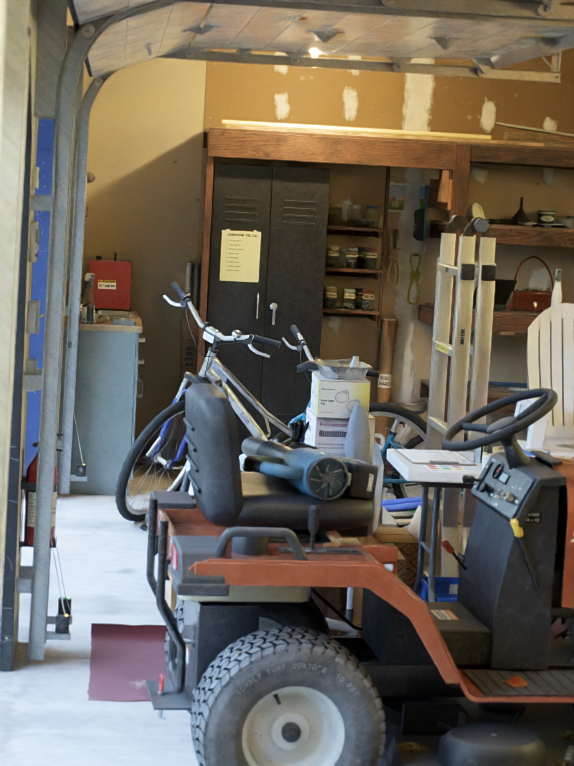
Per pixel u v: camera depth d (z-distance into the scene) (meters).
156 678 5.867
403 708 4.874
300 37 7.924
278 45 8.442
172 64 10.080
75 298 8.962
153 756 5.100
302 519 4.712
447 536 6.605
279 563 4.478
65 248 6.029
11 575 5.835
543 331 8.937
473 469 5.967
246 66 10.117
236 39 8.189
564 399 8.876
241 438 9.817
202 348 9.696
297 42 8.213
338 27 7.339
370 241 10.306
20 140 2.892
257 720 4.589
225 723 4.480
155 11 6.115
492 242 6.527
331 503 4.725
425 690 4.907
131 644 6.279
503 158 9.698
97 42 6.675
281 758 4.610
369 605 5.070
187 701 4.876
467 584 5.148
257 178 9.656
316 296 9.765
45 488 5.904
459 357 6.539
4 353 2.930
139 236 10.177
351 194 10.263
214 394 4.741
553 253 10.421
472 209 9.859
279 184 9.672
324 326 10.338
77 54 5.748
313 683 4.515
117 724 5.379
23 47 2.875
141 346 10.252
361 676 4.535
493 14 5.842
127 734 5.288
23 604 6.801
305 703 4.602
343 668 4.521
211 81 10.107
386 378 10.299
